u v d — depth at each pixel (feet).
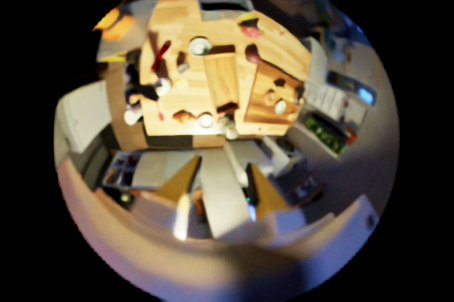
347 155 2.698
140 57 0.855
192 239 2.664
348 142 2.191
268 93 1.642
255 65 1.387
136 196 2.655
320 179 4.405
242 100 1.763
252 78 1.536
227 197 3.516
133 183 2.698
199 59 1.115
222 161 5.151
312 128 4.229
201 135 5.436
